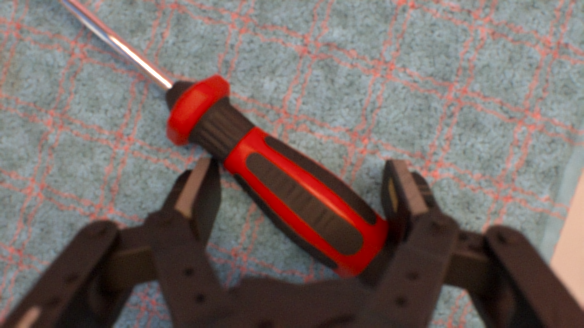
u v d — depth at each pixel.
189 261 0.094
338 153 0.166
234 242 0.169
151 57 0.168
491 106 0.164
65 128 0.170
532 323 0.088
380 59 0.165
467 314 0.166
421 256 0.095
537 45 0.163
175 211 0.120
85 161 0.170
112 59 0.169
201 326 0.075
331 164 0.167
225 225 0.169
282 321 0.086
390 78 0.165
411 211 0.122
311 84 0.166
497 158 0.164
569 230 0.168
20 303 0.088
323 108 0.166
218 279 0.089
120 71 0.169
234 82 0.167
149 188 0.169
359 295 0.092
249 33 0.166
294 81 0.166
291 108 0.167
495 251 0.104
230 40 0.167
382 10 0.165
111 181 0.170
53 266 0.098
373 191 0.166
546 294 0.091
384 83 0.165
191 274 0.090
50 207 0.171
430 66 0.164
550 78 0.163
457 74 0.164
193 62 0.168
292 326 0.085
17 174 0.171
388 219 0.148
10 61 0.170
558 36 0.162
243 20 0.166
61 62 0.169
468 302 0.166
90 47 0.169
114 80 0.169
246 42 0.167
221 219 0.169
